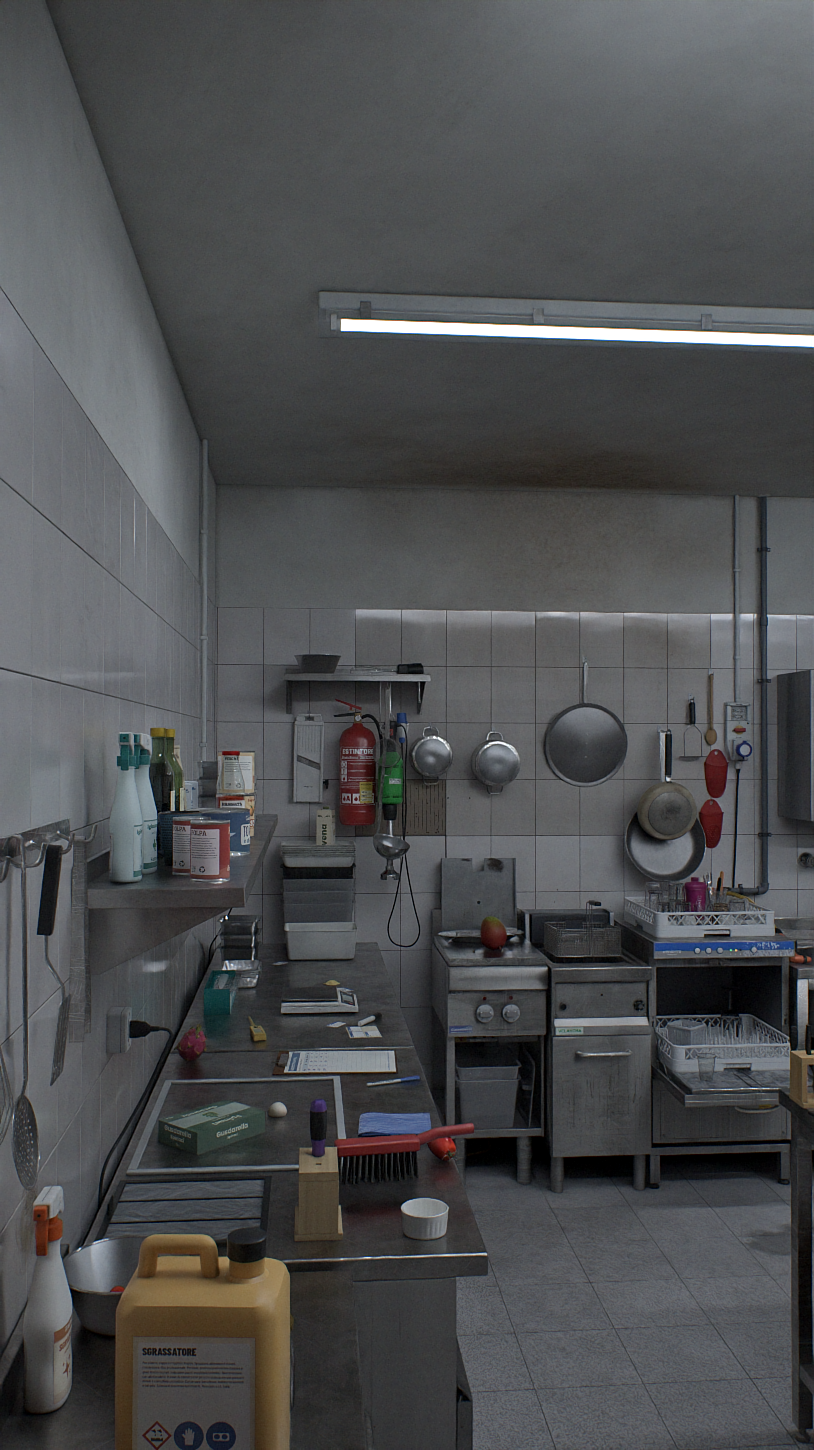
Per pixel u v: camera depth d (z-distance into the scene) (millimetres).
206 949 4753
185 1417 1309
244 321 3156
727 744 5287
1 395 1551
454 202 2462
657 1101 4572
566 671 5261
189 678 4029
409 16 1834
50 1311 1521
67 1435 1468
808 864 5305
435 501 5220
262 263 2776
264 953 4868
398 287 2919
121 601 2554
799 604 5366
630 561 5296
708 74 1991
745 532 5348
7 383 1582
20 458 1655
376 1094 2904
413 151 2251
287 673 4819
